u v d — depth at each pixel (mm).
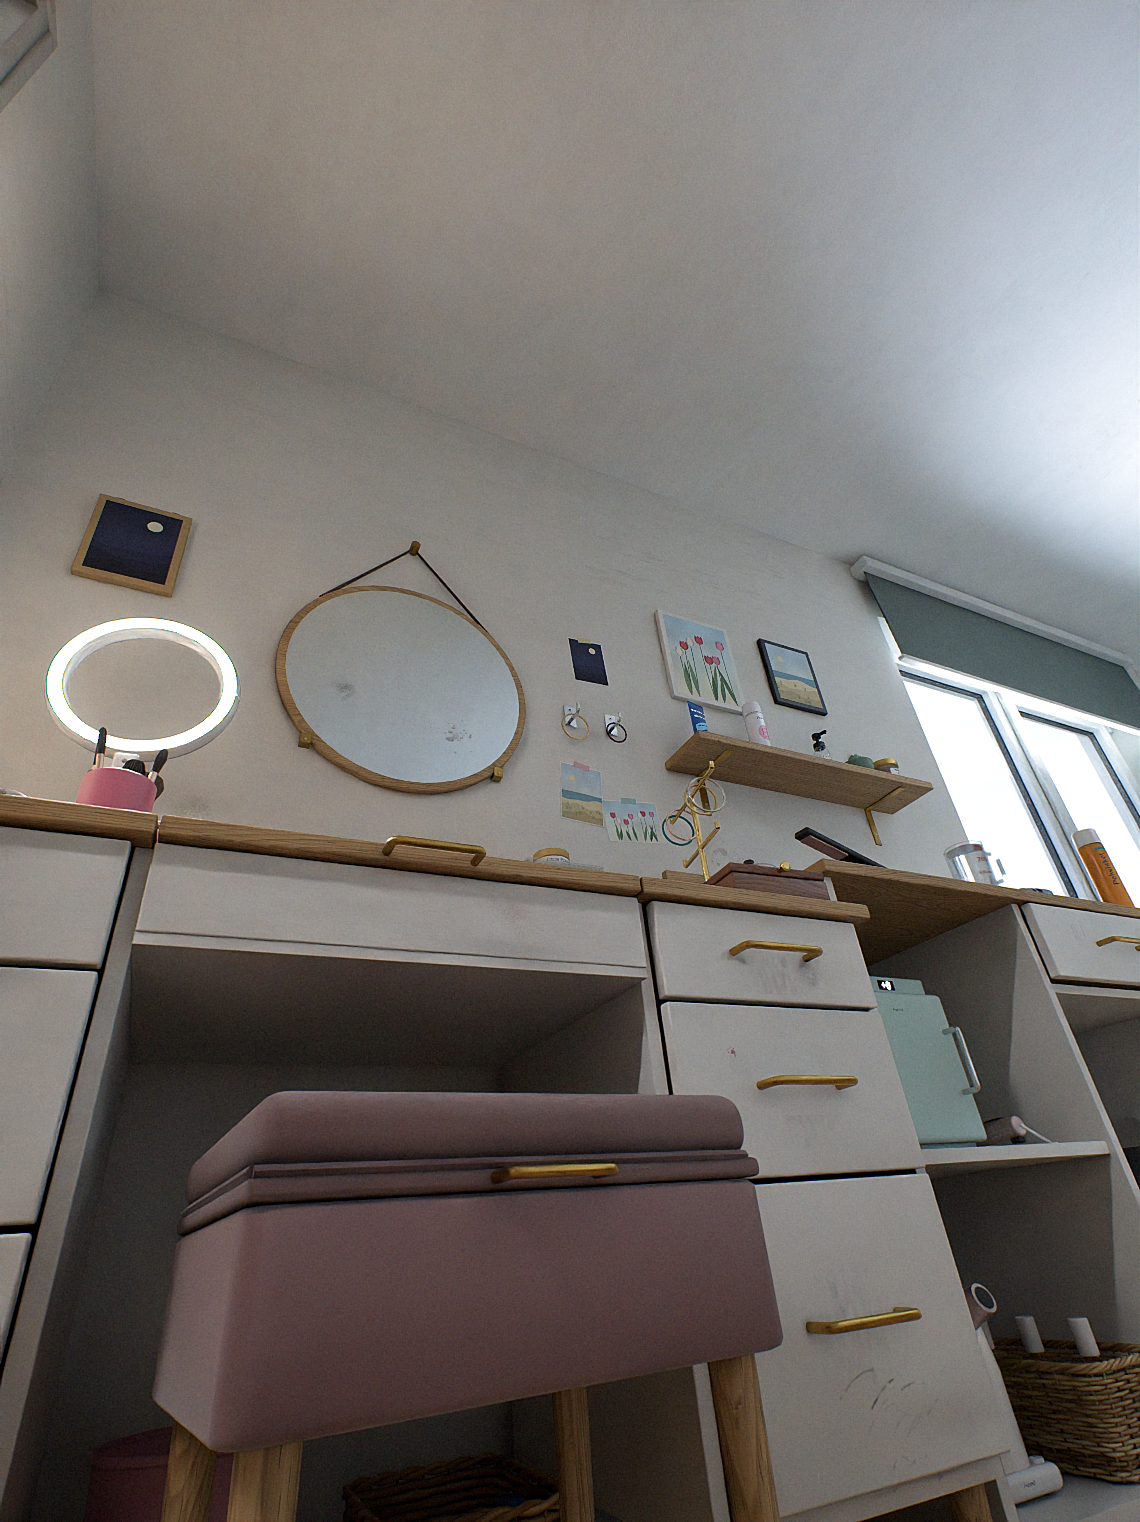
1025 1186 1278
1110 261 2012
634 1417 778
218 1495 675
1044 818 2790
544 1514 751
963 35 1601
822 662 2414
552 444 2332
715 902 992
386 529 1862
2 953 631
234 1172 506
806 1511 691
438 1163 501
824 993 998
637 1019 902
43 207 1409
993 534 2792
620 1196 551
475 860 846
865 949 1549
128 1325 925
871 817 2094
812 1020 965
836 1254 812
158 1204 997
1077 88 1694
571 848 1596
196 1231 589
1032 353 2211
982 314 2103
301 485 1814
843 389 2258
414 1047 1088
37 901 661
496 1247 493
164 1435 803
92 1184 767
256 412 1880
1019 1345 1205
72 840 699
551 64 1586
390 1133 496
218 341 1959
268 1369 407
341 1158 479
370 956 767
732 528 2617
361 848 807
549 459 2344
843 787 1989
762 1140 845
